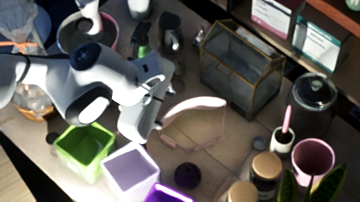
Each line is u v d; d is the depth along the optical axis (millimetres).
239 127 2002
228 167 1939
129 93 1498
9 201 1860
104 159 1835
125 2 2245
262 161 1781
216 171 1934
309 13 1947
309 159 1877
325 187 1518
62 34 2107
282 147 1883
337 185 1491
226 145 1974
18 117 2035
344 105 2115
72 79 1427
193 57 2129
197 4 2466
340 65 2044
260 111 2028
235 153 1961
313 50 2013
